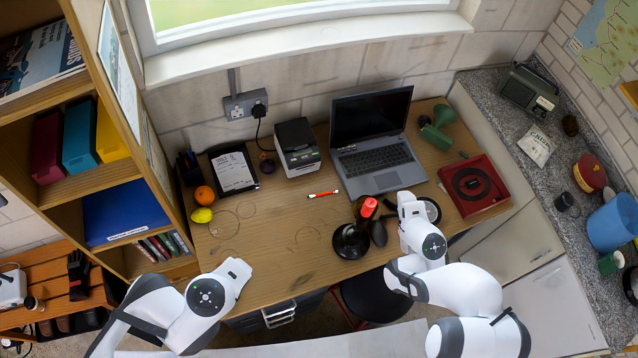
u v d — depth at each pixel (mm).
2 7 525
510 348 544
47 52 537
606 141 1329
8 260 1251
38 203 724
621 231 1001
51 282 1254
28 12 562
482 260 1733
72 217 941
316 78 1243
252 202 1256
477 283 627
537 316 1391
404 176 1362
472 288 626
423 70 1433
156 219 1058
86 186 769
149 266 1369
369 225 1266
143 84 947
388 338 1200
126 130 670
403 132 1493
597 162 1272
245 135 1364
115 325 525
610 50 1155
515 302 1534
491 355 538
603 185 1214
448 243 1884
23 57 526
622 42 1086
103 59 548
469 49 1409
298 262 1171
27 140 721
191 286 576
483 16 1242
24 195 659
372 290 1381
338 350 1162
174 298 606
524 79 1334
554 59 1492
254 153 1355
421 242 894
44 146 737
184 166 1221
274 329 1733
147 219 1053
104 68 552
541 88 1325
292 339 1719
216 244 1165
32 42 549
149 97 1001
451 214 1327
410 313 1851
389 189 1326
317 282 1145
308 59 1146
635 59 1059
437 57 1387
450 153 1471
